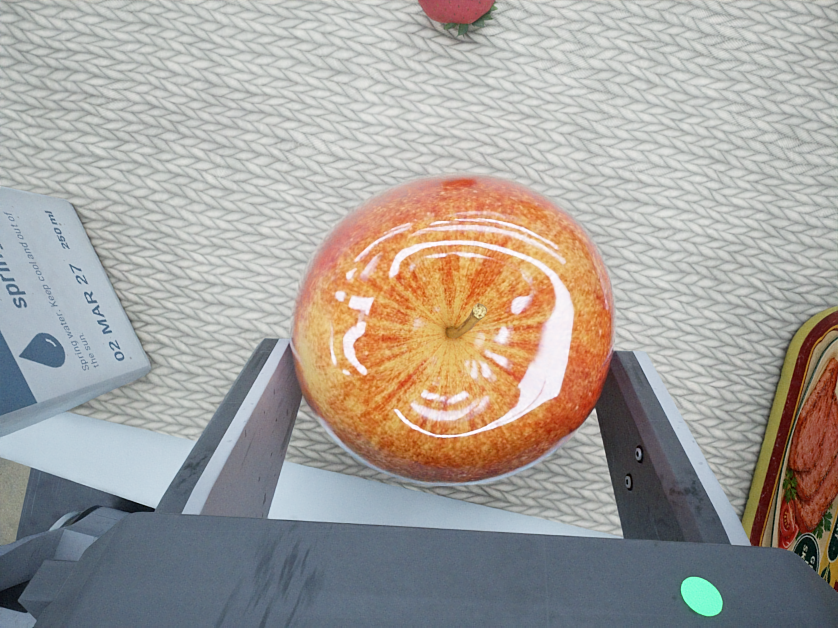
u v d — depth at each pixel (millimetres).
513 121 166
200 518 73
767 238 168
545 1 163
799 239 168
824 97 165
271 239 169
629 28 163
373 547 69
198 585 65
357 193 168
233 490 99
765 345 171
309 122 166
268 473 119
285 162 167
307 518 181
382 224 107
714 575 65
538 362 108
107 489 181
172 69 165
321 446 175
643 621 61
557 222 109
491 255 106
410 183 118
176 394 174
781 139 166
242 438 103
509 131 166
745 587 64
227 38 164
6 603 577
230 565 67
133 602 64
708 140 166
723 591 64
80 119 166
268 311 171
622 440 115
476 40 164
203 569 67
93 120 166
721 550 68
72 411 174
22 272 133
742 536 82
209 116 166
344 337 105
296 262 170
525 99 165
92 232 169
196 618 62
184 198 168
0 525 1079
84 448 179
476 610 62
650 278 170
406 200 111
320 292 108
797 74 164
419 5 163
